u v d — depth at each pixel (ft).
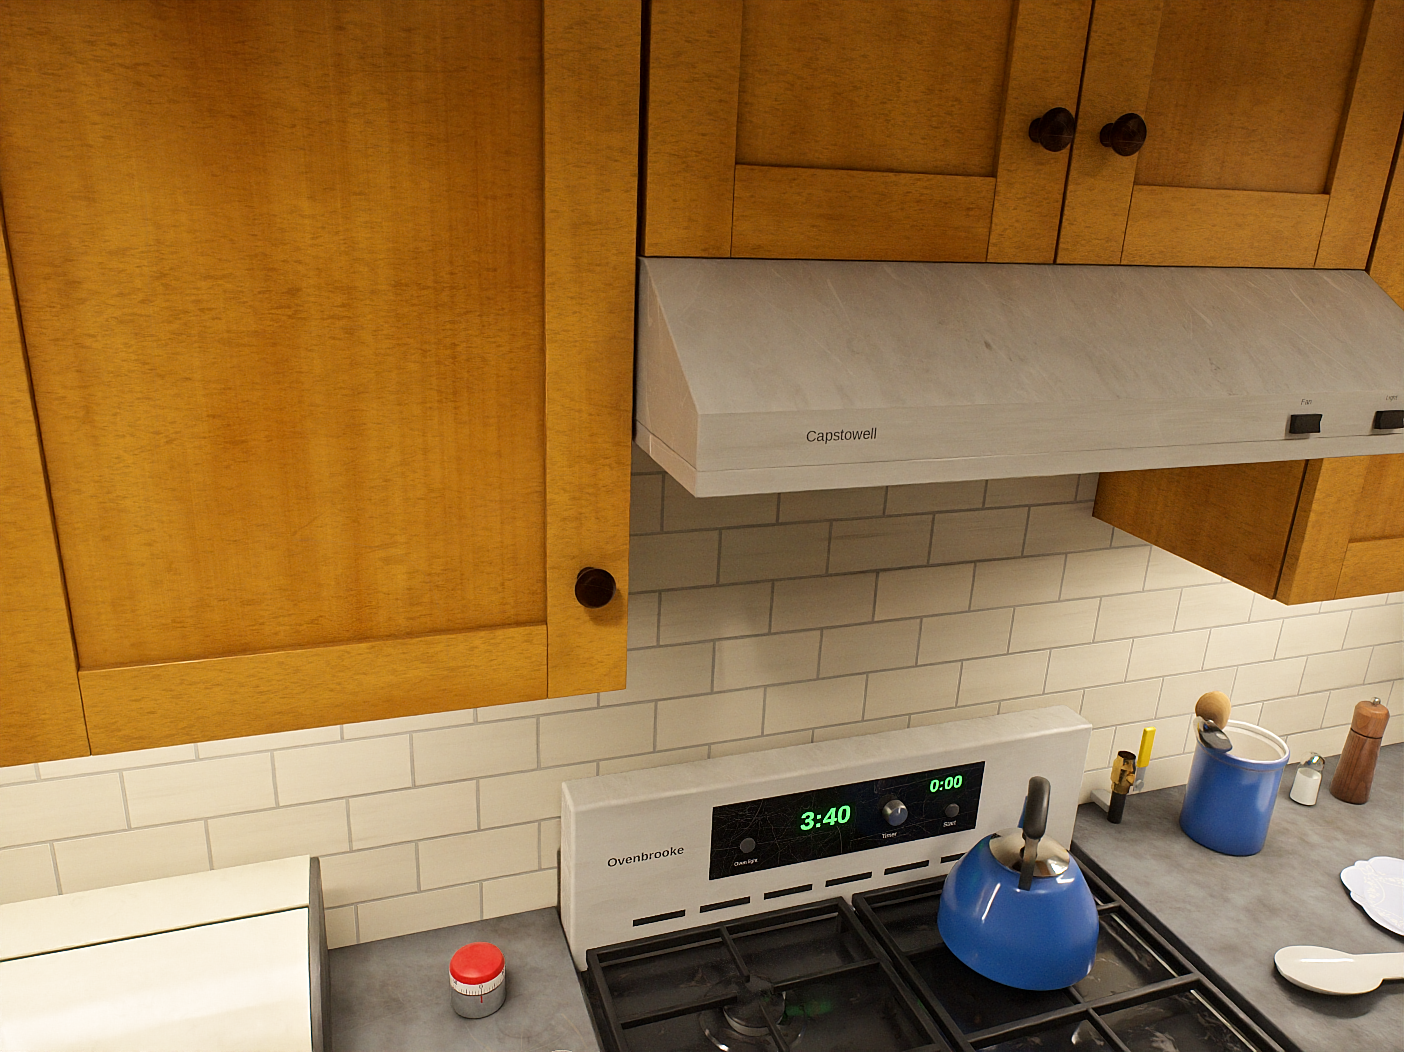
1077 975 4.099
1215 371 2.824
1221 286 3.125
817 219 2.700
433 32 2.285
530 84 2.386
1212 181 3.113
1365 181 3.279
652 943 4.245
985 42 2.728
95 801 3.613
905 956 4.228
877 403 2.422
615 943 4.264
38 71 2.071
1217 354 2.881
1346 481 3.689
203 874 3.607
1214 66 2.987
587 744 4.215
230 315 2.329
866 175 2.707
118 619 2.457
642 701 4.238
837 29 2.585
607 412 2.675
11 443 2.241
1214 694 4.699
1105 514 4.663
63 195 2.151
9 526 2.291
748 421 2.311
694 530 4.066
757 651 4.350
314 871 3.643
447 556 2.681
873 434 2.431
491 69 2.348
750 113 2.578
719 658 4.297
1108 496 4.637
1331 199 3.256
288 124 2.247
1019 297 2.841
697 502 4.032
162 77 2.143
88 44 2.084
